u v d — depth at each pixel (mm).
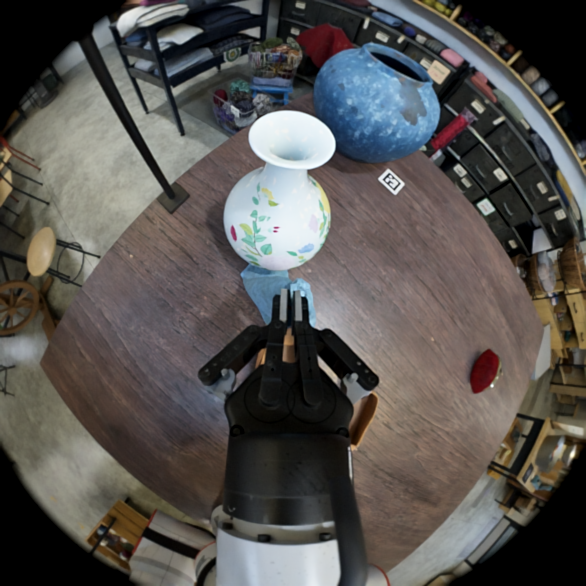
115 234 1263
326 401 131
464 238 551
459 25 439
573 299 961
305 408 126
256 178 272
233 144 484
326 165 510
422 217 532
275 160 182
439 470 440
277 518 63
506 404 506
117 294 397
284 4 777
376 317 471
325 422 121
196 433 382
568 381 1458
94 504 866
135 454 348
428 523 406
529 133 683
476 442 469
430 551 1170
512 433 1090
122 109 180
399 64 313
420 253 513
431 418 458
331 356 176
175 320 411
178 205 436
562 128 478
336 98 321
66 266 1164
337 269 473
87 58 85
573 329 1224
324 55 1086
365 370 147
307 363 143
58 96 1297
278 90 1296
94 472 952
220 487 367
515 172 895
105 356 374
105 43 1479
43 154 1200
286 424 118
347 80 286
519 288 580
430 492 426
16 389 890
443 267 520
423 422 453
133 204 1310
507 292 561
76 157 1270
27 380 946
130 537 620
